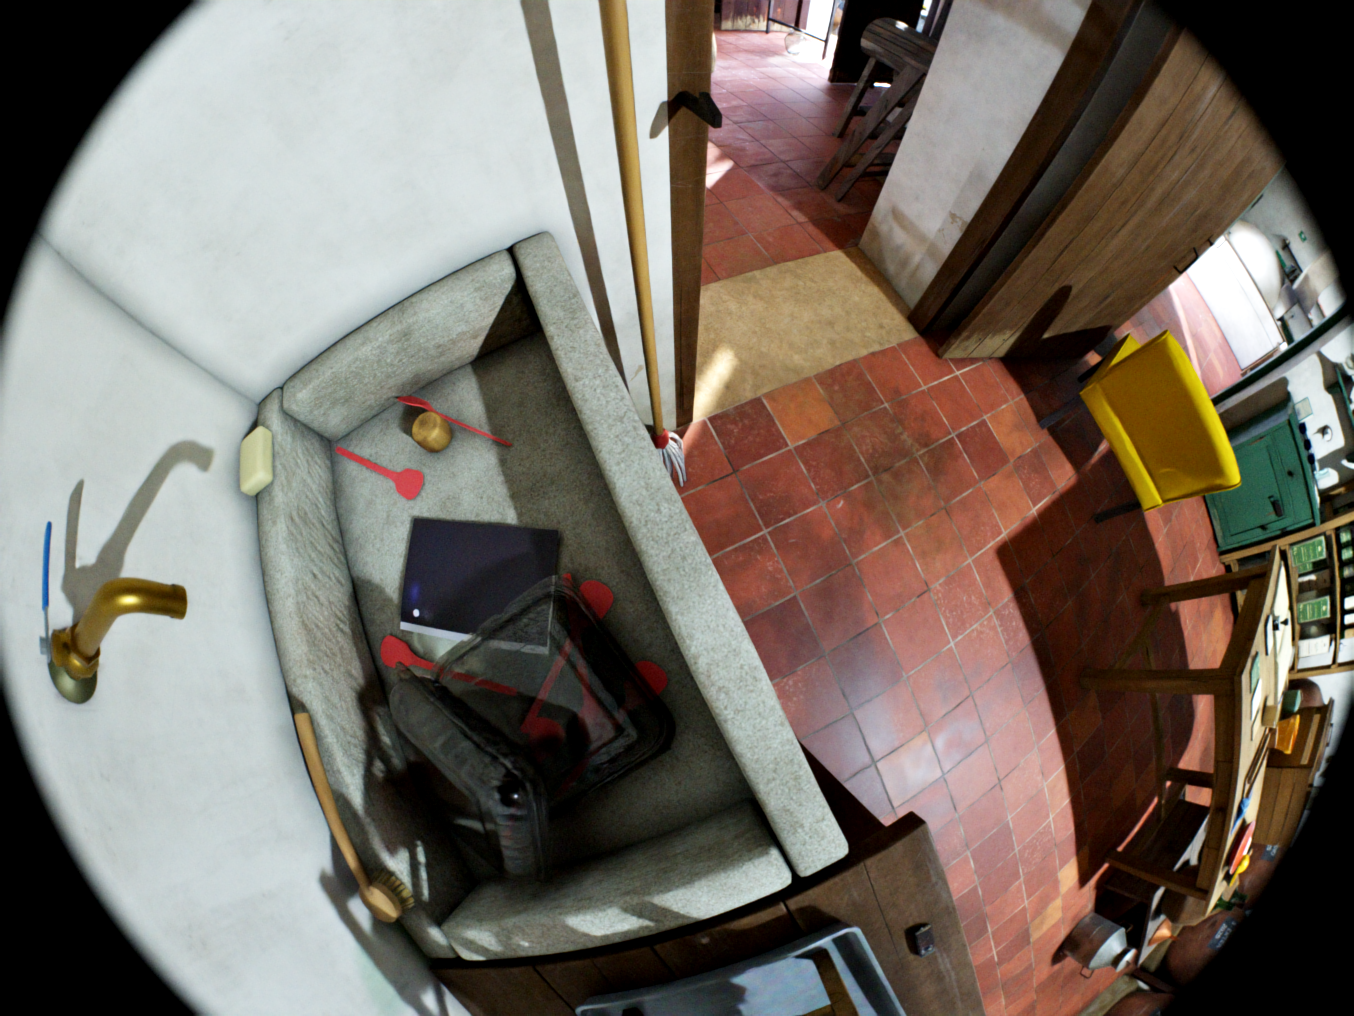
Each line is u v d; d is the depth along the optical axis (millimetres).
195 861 97
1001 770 1026
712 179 1656
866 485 1279
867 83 1421
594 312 691
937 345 1418
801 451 1306
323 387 440
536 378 567
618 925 278
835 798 472
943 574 1205
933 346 1416
